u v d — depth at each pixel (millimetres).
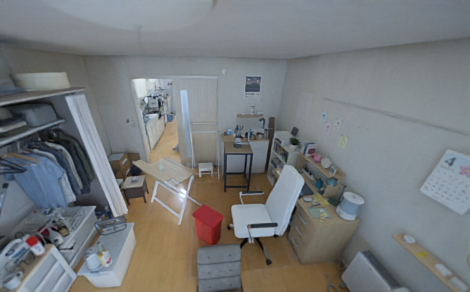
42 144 1738
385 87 1451
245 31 1103
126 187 2639
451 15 648
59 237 1696
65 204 1833
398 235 1319
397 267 1393
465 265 992
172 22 497
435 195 1112
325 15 751
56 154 1693
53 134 1902
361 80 1678
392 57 1379
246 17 817
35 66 1933
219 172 3771
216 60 3019
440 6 576
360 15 727
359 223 1725
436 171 1104
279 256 2061
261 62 3120
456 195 1009
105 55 2782
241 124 3646
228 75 3160
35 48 1840
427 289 1185
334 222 1687
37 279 1368
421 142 1213
